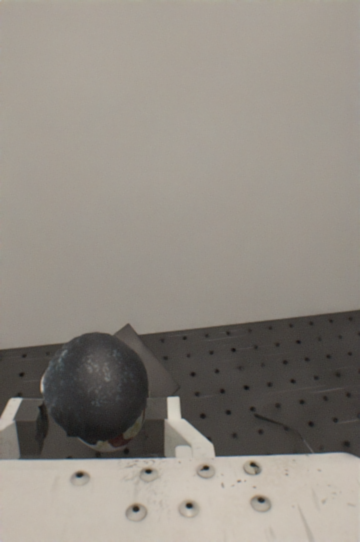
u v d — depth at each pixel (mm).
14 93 327
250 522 124
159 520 124
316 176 415
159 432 182
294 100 365
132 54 323
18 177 369
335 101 371
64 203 391
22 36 304
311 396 452
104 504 129
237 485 136
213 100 355
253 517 125
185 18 313
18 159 359
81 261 434
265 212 432
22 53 311
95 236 418
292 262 480
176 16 312
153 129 362
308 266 487
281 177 410
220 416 433
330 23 330
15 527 121
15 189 375
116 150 368
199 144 377
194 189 404
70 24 304
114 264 443
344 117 382
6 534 118
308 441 414
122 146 367
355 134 394
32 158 361
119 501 130
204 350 496
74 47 314
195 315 507
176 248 443
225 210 423
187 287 478
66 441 410
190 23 316
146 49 322
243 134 377
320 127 384
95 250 428
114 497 131
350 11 327
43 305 461
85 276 446
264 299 509
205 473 139
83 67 323
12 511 125
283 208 433
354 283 517
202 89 348
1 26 298
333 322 533
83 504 128
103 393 151
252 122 372
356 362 486
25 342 491
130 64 327
